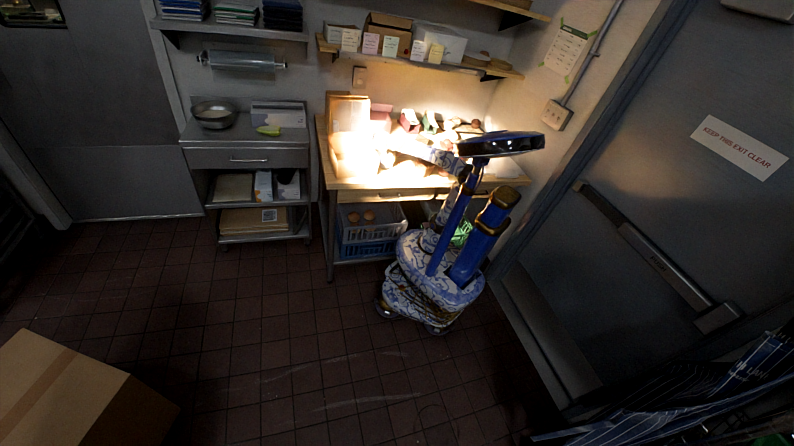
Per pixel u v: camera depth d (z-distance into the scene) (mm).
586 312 1543
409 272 1432
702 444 596
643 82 1191
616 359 1383
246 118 1564
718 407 604
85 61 1272
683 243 1096
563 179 1558
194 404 1289
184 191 1949
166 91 1428
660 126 1146
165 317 1547
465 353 1761
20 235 1486
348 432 1344
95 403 822
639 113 1221
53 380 831
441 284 1375
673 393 823
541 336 1862
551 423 1539
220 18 1117
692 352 993
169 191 1914
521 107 1774
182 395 1302
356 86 1684
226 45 1376
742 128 892
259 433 1266
